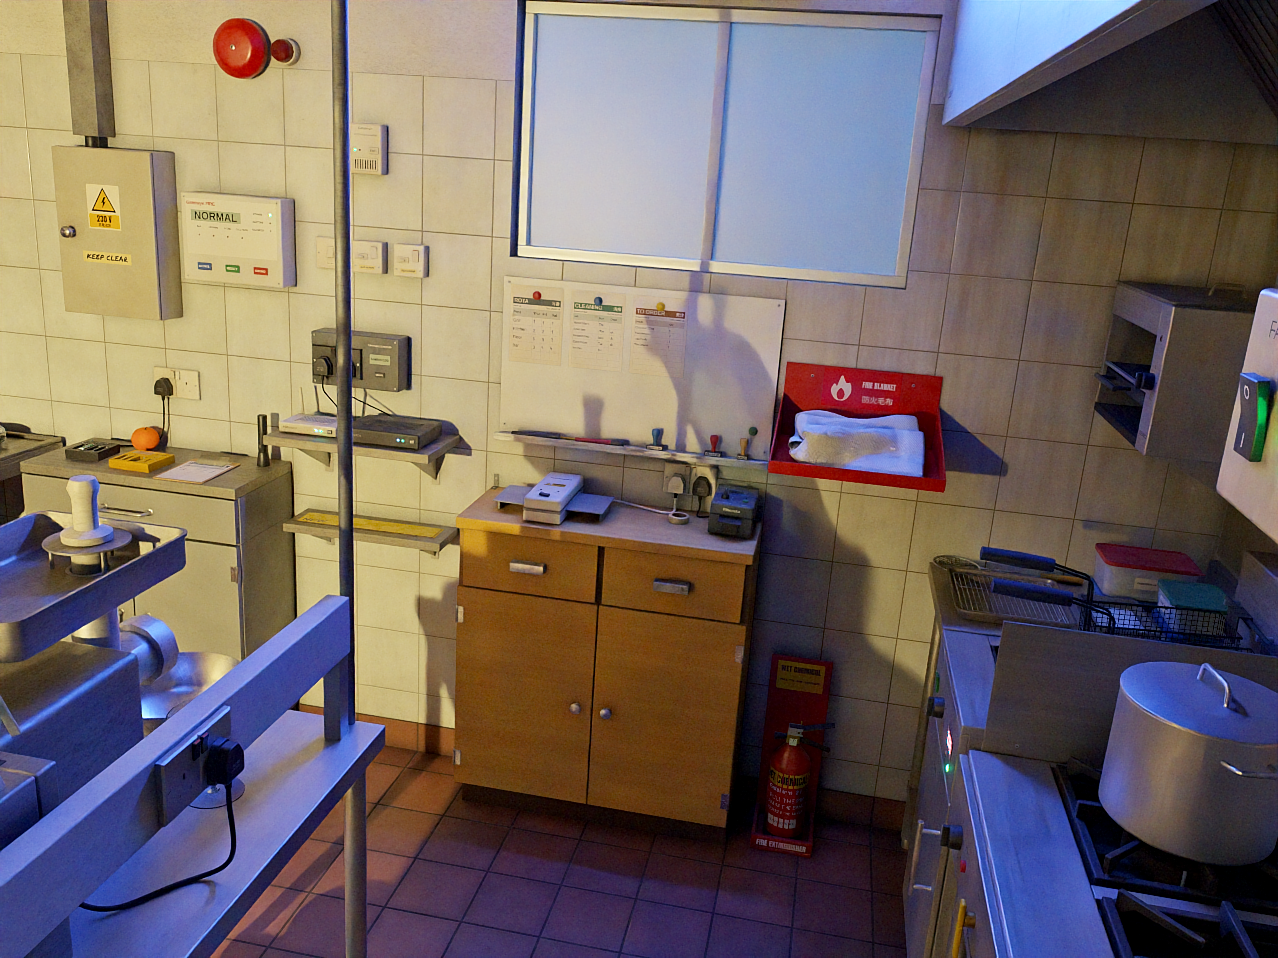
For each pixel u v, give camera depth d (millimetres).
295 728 1806
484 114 2774
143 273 2955
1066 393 2677
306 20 2799
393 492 3110
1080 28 997
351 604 1769
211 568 2938
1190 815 1589
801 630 2979
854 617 2939
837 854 2956
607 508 2855
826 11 2580
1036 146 2543
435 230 2881
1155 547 2734
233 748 1354
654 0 2622
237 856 1474
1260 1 2149
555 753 2906
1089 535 2758
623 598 2747
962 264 2645
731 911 2700
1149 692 1659
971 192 2597
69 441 3277
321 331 2945
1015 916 1517
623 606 2752
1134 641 1856
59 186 2935
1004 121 2510
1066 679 1897
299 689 1598
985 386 2711
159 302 2975
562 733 2885
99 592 1341
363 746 1766
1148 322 2264
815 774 3035
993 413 2724
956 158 2584
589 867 2831
